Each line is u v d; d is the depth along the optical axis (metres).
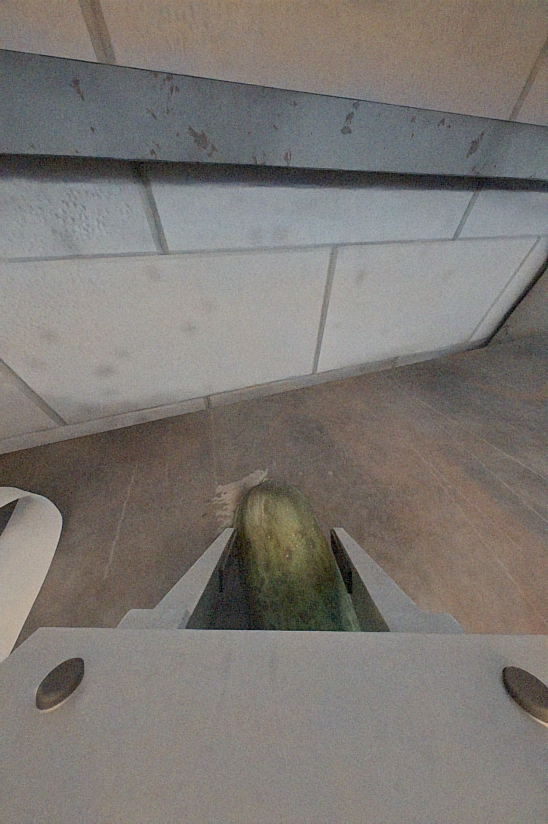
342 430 0.226
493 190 0.287
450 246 0.322
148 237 0.209
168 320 0.263
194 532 0.155
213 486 0.181
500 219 0.319
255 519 0.119
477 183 0.274
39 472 0.189
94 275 0.214
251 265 0.253
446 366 0.315
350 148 0.194
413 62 0.189
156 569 0.140
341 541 0.109
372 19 0.168
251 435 0.220
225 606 0.127
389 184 0.244
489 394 0.269
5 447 0.305
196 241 0.222
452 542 0.152
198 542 0.151
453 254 0.333
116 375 0.287
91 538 0.152
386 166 0.211
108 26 0.138
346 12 0.162
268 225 0.233
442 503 0.171
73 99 0.136
